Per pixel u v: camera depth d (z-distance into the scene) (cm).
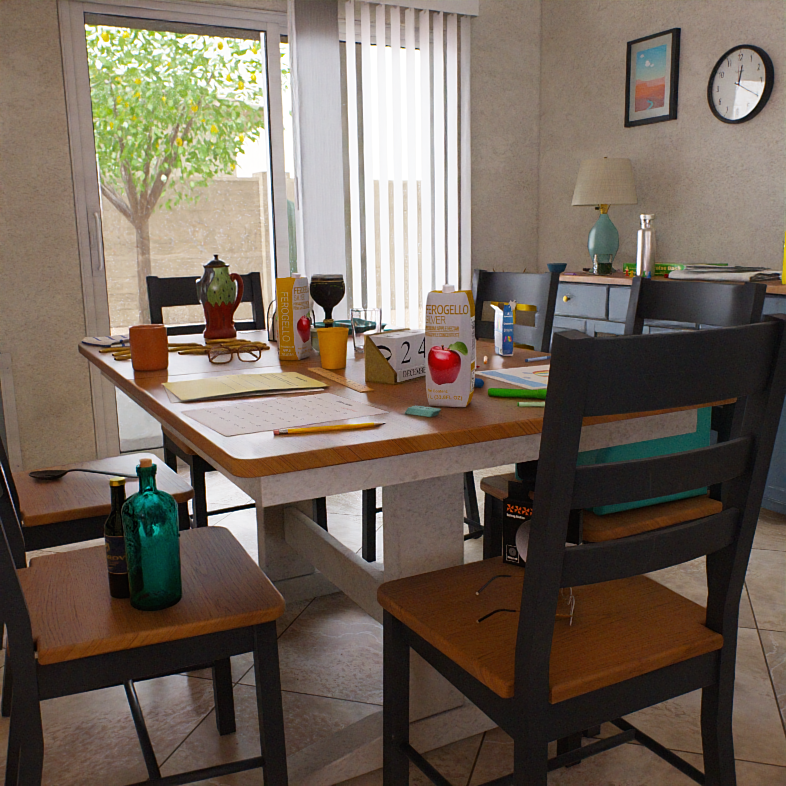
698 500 182.6
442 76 404.8
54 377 352.5
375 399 145.9
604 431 143.9
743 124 336.3
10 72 327.1
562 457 97.0
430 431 121.2
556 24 428.8
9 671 184.2
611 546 105.1
